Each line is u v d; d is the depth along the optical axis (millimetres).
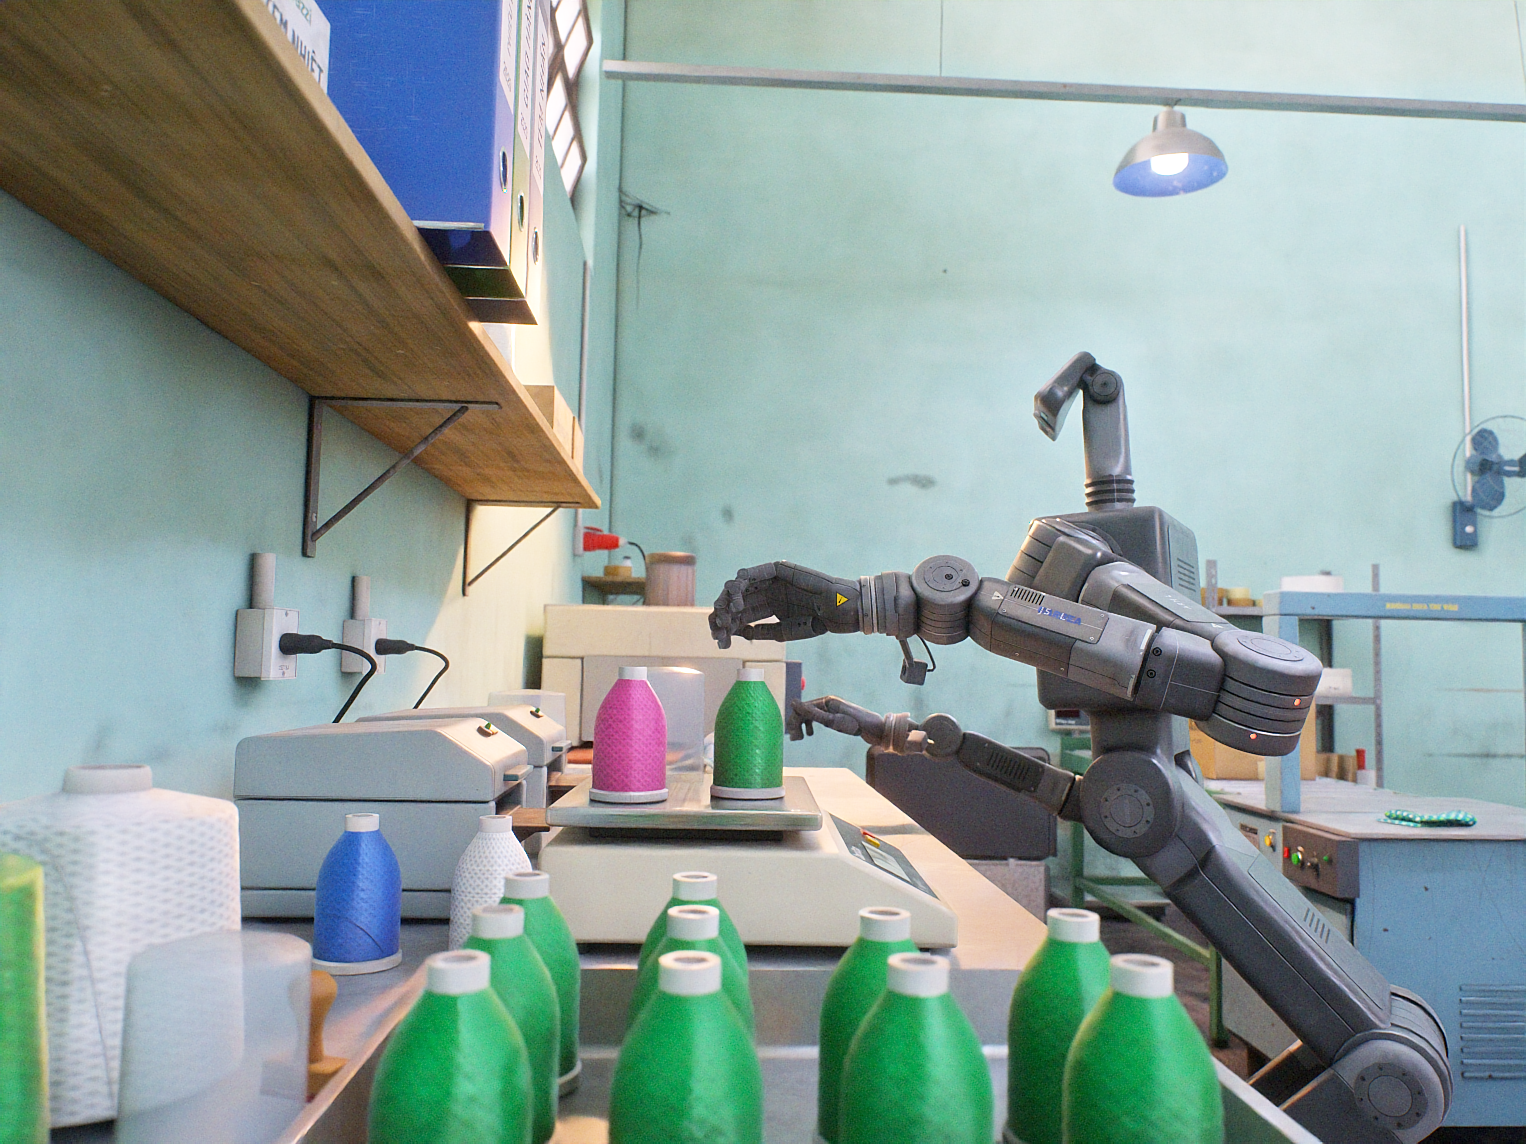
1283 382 5509
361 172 698
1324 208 5586
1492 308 5596
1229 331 5513
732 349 5371
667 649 2924
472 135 837
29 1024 432
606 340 4925
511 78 899
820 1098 540
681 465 5317
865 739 1768
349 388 1268
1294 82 5626
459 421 1437
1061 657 1098
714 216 5414
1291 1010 1310
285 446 1240
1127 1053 449
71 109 620
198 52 558
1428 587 5474
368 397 1311
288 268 872
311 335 1057
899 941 543
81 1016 545
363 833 861
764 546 5311
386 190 751
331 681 1411
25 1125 426
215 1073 591
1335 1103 1248
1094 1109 450
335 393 1294
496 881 848
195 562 1029
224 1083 623
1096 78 5570
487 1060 436
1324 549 5459
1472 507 5420
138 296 916
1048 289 5478
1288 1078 1499
